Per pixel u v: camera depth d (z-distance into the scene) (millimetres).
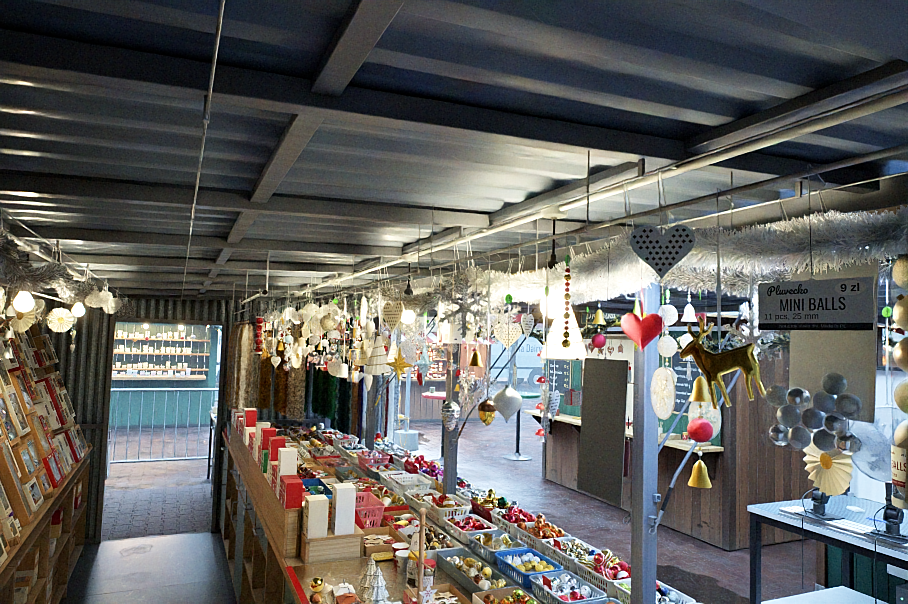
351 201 1721
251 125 1085
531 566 2415
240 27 712
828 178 1301
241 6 687
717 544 5834
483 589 2168
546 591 2138
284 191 1541
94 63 743
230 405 5282
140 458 9074
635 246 898
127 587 4482
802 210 1595
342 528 2552
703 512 6007
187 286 4351
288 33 726
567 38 741
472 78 857
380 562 2523
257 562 3490
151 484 7551
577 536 6030
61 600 4235
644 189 1611
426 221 1758
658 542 5924
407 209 1735
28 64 715
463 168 1395
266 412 6087
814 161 1303
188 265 2926
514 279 1512
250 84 817
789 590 4834
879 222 736
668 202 1689
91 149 1222
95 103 984
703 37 778
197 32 761
